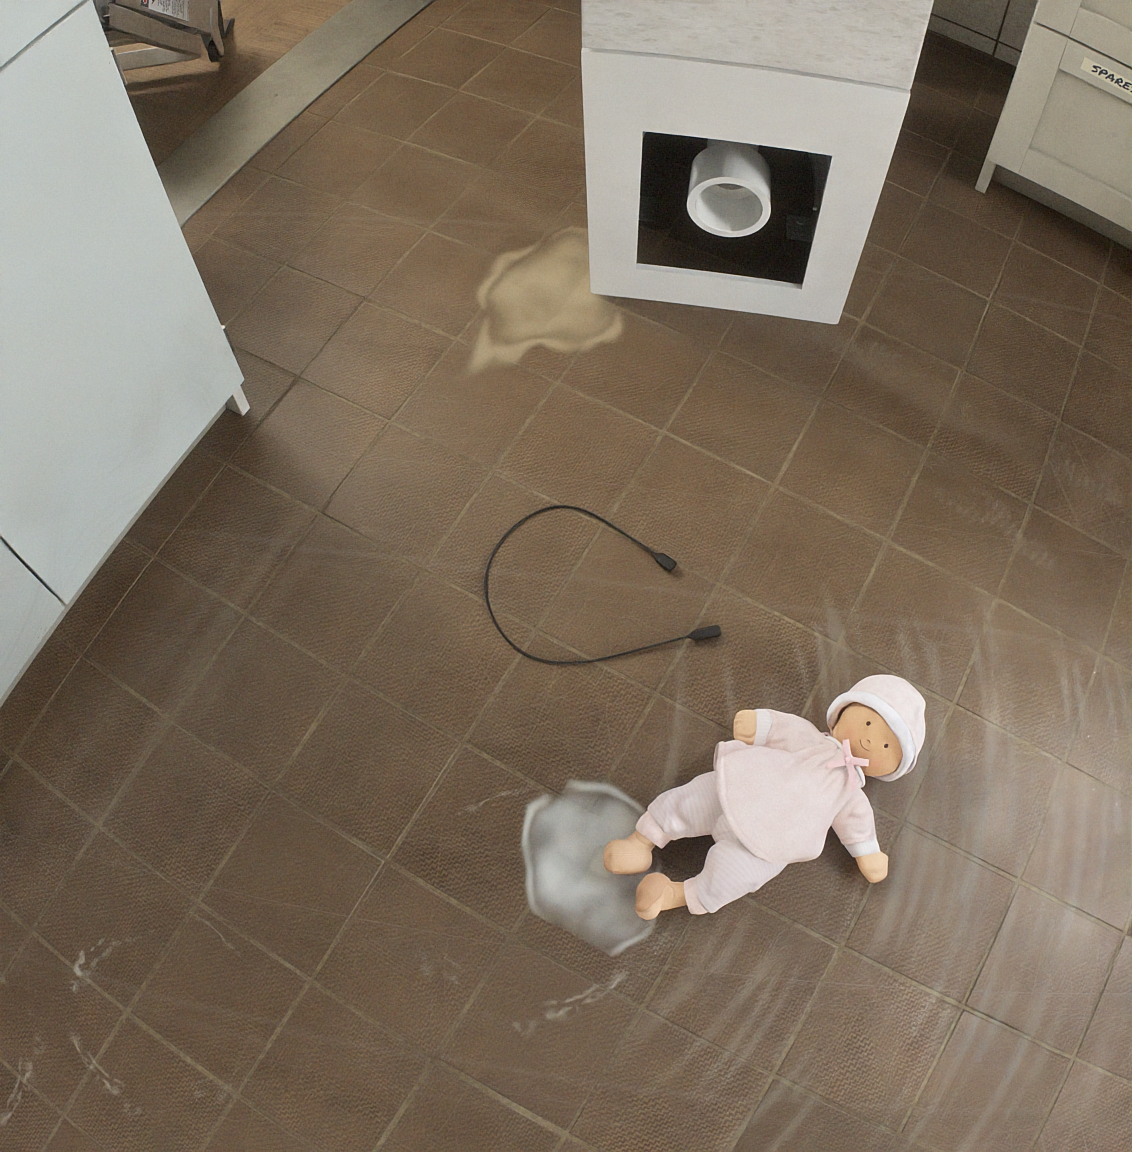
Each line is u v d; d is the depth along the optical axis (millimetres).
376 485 1266
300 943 1033
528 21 1687
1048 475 1259
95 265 914
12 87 703
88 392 996
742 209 1266
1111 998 975
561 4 1712
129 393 1059
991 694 1134
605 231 1275
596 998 1006
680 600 1193
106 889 1054
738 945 1026
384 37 1672
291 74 1634
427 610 1193
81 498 1064
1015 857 1052
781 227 1444
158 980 1012
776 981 1008
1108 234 1446
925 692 1139
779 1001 999
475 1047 986
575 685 1152
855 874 1053
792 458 1272
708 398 1312
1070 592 1187
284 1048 984
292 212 1480
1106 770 1089
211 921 1042
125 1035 984
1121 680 1136
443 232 1448
